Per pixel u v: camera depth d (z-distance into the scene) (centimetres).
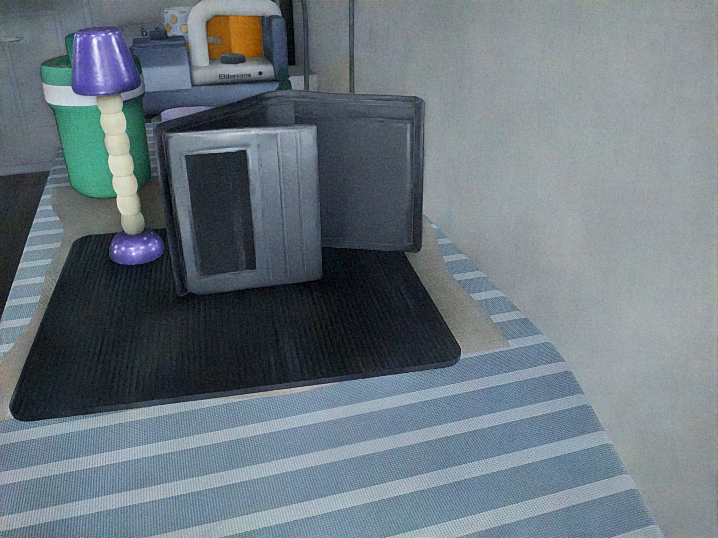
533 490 30.7
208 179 41.5
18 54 306.4
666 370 43.0
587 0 45.2
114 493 30.6
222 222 43.0
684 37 37.3
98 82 43.5
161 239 51.7
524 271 59.5
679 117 38.7
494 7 57.7
